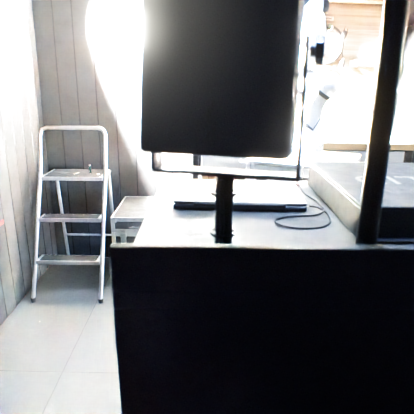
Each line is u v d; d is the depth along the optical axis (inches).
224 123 22.11
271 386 26.33
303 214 38.13
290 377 26.12
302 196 43.87
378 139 22.85
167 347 25.42
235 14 21.11
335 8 97.39
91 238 115.35
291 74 20.96
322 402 26.73
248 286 24.18
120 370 25.94
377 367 25.93
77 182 110.55
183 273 23.92
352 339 25.29
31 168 98.83
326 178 40.87
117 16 98.07
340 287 24.22
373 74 101.89
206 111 21.62
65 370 71.61
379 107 22.44
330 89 70.32
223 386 26.32
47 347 77.64
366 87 101.08
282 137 21.51
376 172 23.38
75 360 74.22
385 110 22.34
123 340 25.27
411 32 95.27
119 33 99.21
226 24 21.30
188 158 108.68
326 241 31.91
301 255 23.60
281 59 20.93
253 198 40.06
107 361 74.12
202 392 26.46
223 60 21.62
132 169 109.53
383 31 21.53
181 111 22.57
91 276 105.57
